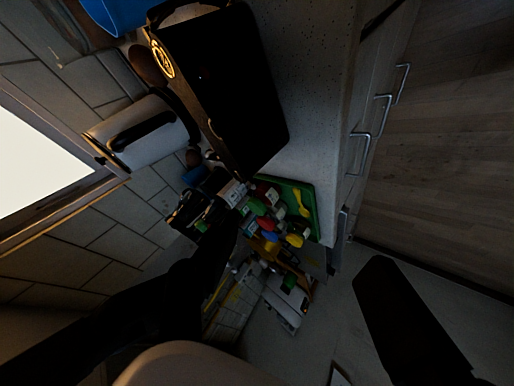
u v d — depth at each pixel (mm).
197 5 225
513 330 1117
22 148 444
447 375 57
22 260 425
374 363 1145
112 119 363
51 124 417
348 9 148
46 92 387
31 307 456
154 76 333
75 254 487
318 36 169
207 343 1084
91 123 443
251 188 522
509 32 569
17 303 441
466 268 1228
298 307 1146
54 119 419
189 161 558
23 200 465
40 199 480
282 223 475
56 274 472
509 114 667
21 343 388
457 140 780
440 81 691
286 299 1171
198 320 52
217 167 558
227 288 1124
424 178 958
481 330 1137
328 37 165
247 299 1398
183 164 650
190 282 61
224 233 82
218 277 84
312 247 646
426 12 613
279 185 400
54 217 458
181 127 423
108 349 54
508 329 1122
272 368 1260
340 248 731
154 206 610
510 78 617
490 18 568
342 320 1315
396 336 69
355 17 153
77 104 420
